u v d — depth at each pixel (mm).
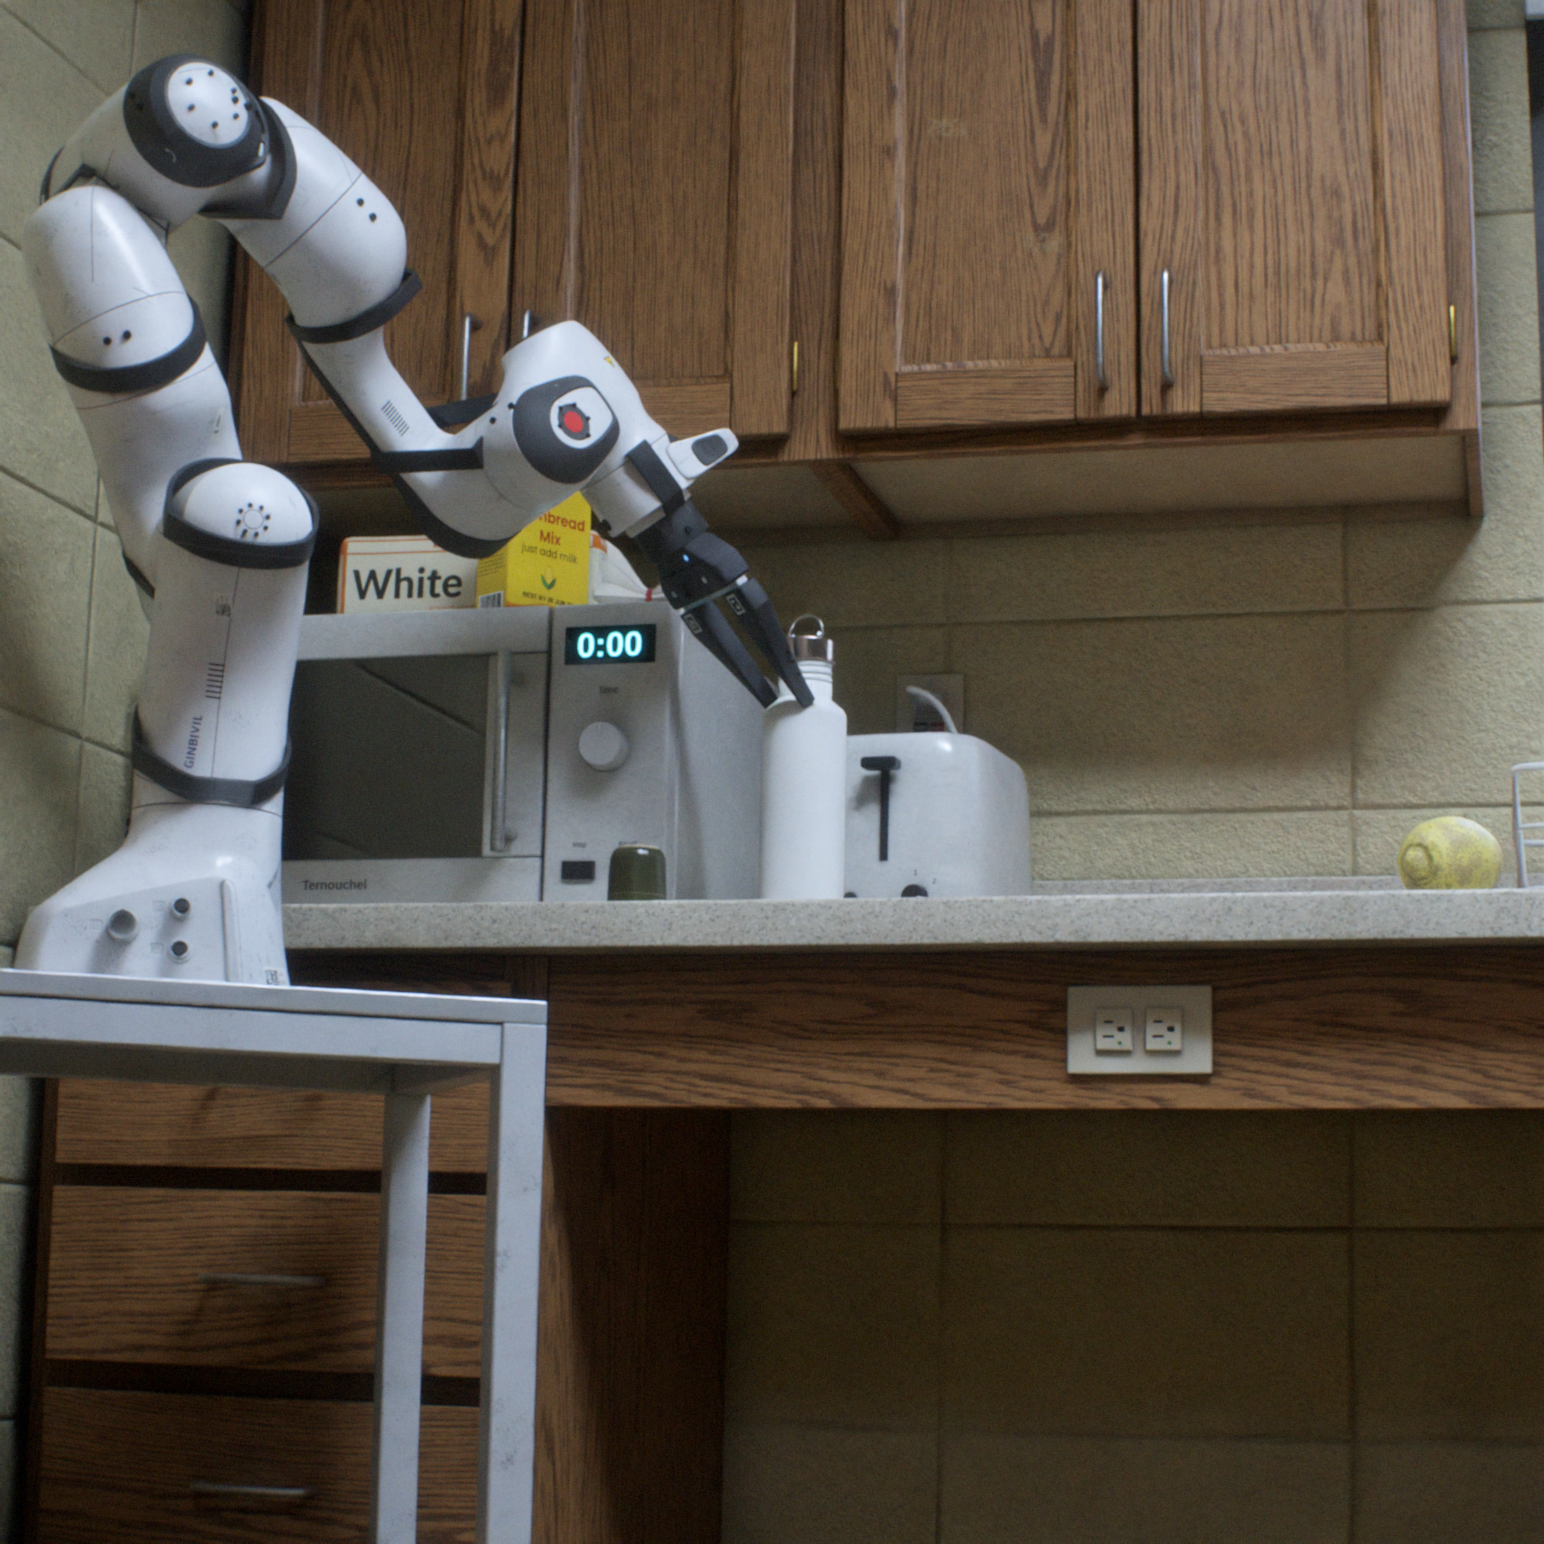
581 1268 2476
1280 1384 2772
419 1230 2292
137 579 2171
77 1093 2478
